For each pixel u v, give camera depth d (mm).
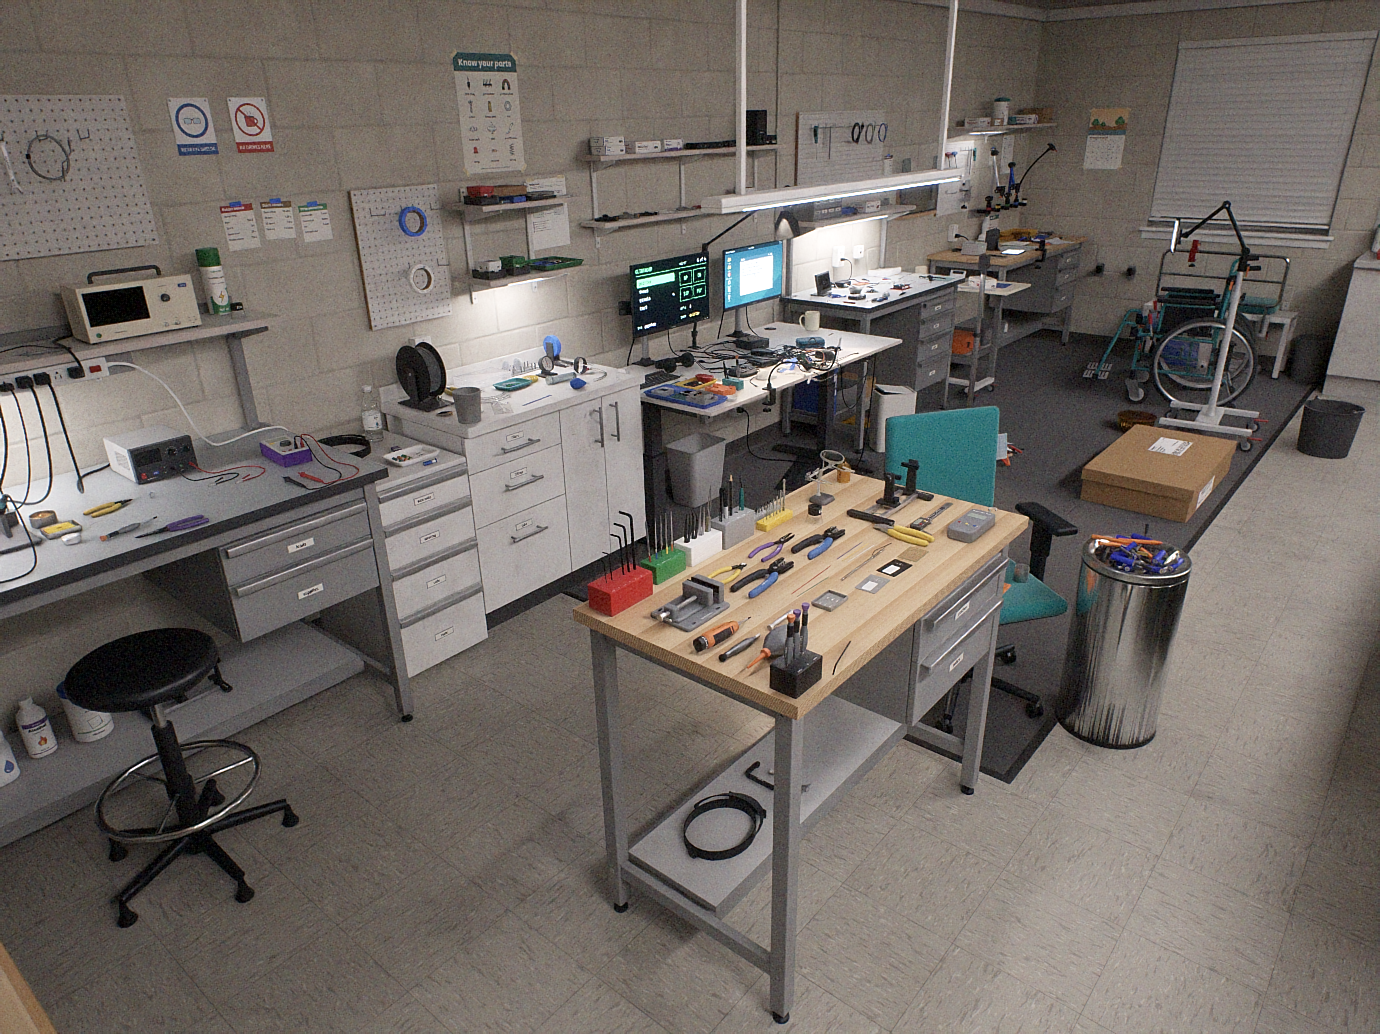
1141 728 2861
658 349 4671
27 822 2455
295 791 2782
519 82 3647
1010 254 6565
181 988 2156
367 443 3345
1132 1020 2031
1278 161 6512
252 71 2887
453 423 3264
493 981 2156
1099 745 2896
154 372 2884
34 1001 1139
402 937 2278
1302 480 4893
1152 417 5593
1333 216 6384
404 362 3425
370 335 3423
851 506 2457
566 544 3769
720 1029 2031
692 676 1853
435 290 3560
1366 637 3455
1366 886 2363
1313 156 6366
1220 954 2184
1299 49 6239
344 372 3379
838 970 2165
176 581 2758
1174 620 2726
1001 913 2308
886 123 5792
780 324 5237
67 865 2523
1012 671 3295
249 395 3086
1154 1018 2035
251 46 2867
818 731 2710
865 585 2044
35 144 2492
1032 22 7025
